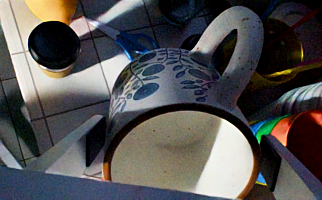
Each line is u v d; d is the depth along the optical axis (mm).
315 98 368
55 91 475
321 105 356
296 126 347
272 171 145
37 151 1226
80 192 62
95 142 162
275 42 502
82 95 485
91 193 62
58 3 433
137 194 63
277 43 501
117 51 512
